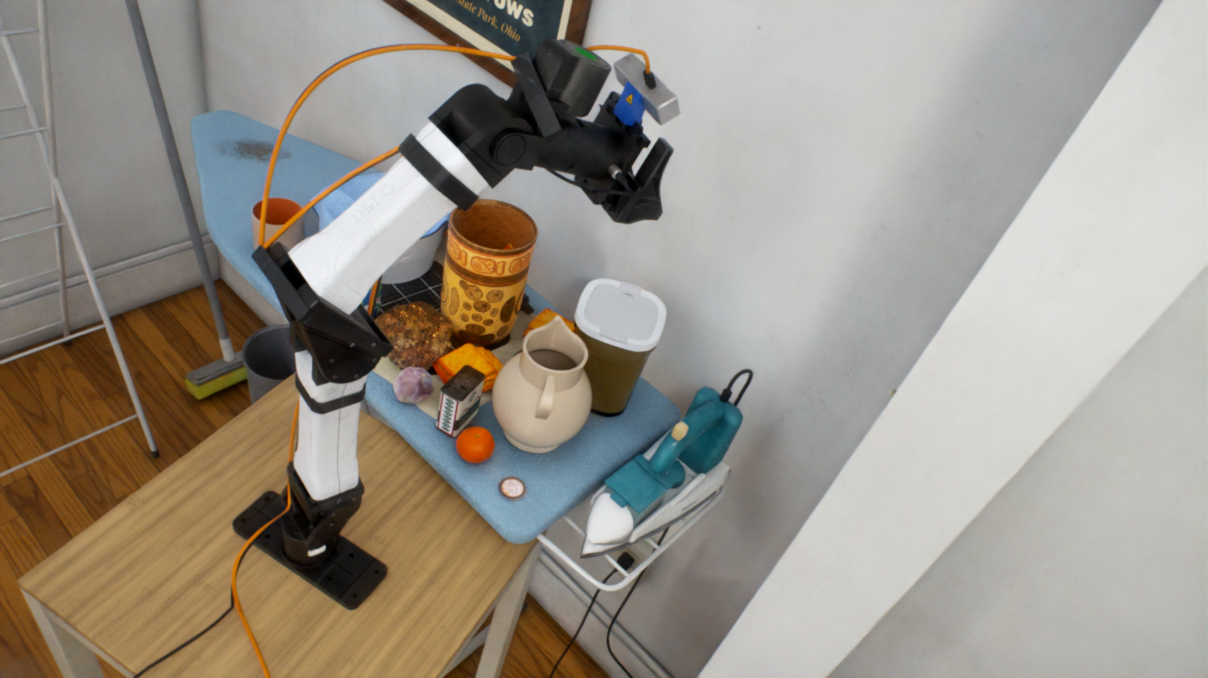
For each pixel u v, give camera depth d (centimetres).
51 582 92.2
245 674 90.0
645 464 109.3
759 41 102.3
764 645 100.7
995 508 105.8
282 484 108.8
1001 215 91.0
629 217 89.3
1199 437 86.1
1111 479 94.2
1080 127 56.1
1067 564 102.0
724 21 104.5
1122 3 76.0
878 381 110.1
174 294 240.4
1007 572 108.2
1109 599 100.0
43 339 216.5
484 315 123.6
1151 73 52.2
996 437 69.3
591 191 87.4
